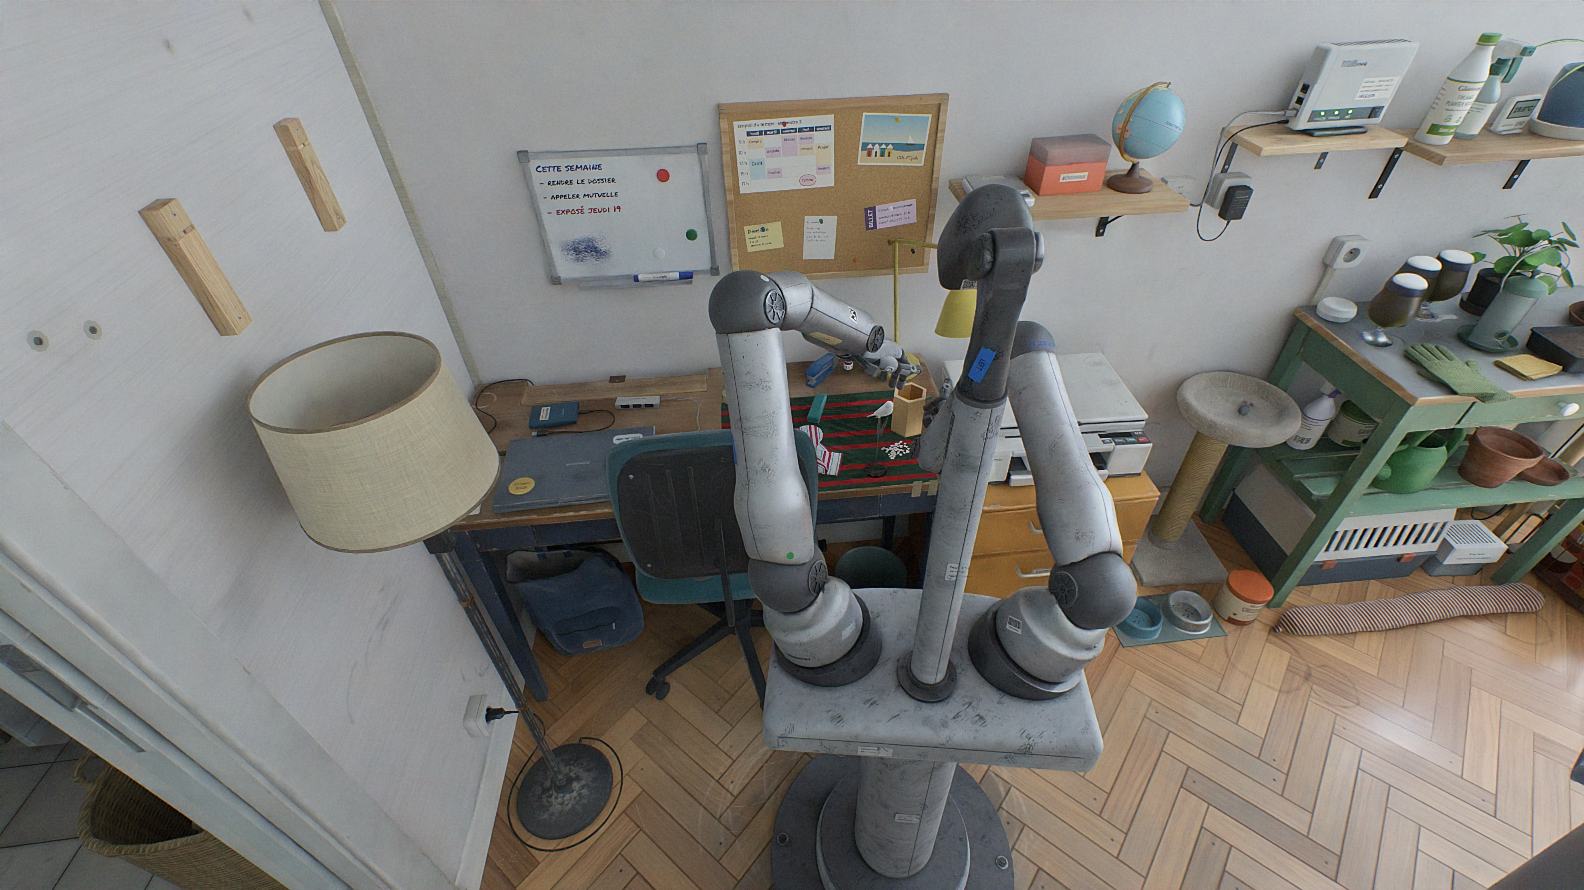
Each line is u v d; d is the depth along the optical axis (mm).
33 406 699
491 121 1409
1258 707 1875
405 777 1324
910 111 1469
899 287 1749
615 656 2014
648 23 1329
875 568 2020
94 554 731
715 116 1446
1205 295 1865
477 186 1487
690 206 1551
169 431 853
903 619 1128
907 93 1458
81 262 762
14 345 687
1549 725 1838
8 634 702
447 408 946
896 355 1273
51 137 743
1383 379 1660
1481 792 1711
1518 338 1757
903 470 1507
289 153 1120
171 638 814
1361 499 1900
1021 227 601
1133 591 925
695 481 1298
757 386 870
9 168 699
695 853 1619
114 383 787
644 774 1757
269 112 1090
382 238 1396
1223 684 1926
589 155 1456
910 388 1585
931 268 1725
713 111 1440
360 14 1276
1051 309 1841
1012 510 1628
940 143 1513
